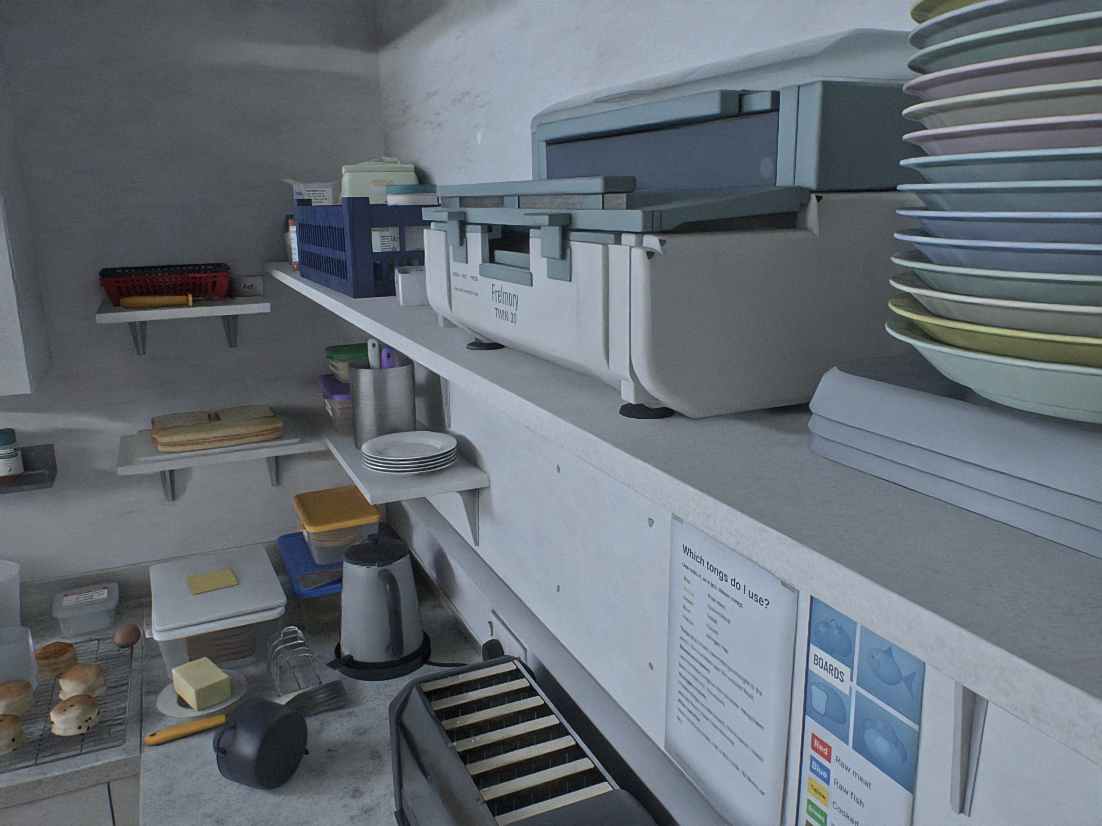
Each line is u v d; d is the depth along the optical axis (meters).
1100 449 0.305
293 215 1.760
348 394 1.740
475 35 1.338
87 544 1.840
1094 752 0.224
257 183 1.830
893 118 0.487
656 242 0.441
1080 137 0.287
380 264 1.206
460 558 1.600
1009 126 0.296
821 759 0.760
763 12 0.726
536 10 1.128
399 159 1.818
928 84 0.338
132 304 1.588
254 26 1.766
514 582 1.455
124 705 1.507
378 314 0.992
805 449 0.442
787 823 0.823
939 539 0.325
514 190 0.576
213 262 1.827
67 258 1.716
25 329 1.463
